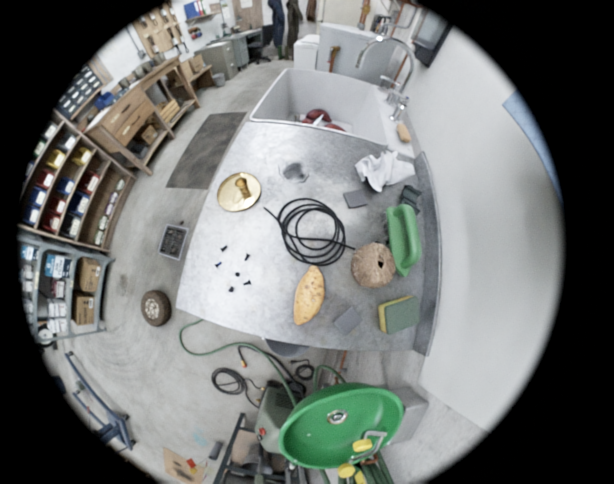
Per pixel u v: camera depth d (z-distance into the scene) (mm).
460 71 152
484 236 204
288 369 1004
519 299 99
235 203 337
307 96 713
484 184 199
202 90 1854
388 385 369
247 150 390
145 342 987
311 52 706
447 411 137
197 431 777
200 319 1058
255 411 894
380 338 287
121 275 1122
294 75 591
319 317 299
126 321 1017
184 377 939
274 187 362
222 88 1830
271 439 474
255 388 955
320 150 392
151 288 1112
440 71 229
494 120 125
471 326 190
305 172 373
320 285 272
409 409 194
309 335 290
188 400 878
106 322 985
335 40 406
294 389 866
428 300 283
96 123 521
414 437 159
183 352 999
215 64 1557
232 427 830
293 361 1004
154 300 998
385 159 336
